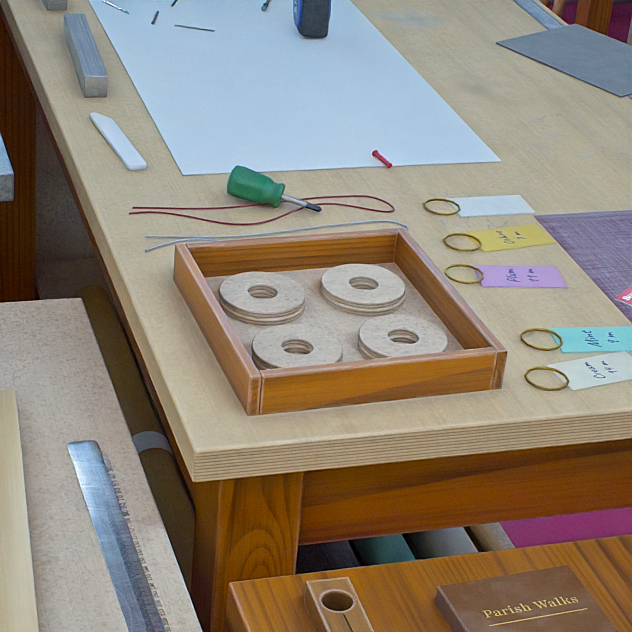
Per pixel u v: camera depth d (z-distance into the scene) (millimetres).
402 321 1335
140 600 1162
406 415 1241
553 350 1349
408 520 1338
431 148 1699
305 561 1980
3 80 2473
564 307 1418
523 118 1800
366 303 1358
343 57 1916
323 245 1421
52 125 1716
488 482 1344
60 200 2729
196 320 1335
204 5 2037
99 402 1386
